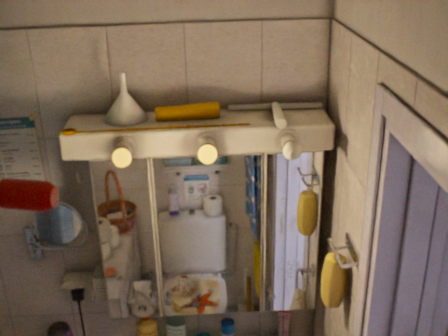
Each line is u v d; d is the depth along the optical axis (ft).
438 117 2.695
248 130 4.522
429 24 2.807
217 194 4.810
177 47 4.770
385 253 3.776
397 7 3.242
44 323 5.918
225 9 4.680
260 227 4.965
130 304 5.251
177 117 4.685
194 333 6.060
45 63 4.777
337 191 4.786
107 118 4.693
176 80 4.889
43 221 5.144
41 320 5.900
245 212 4.895
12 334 5.963
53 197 1.580
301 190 4.829
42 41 4.699
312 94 4.995
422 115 2.890
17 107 4.926
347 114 4.355
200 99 4.970
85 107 4.955
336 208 4.846
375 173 3.620
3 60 4.749
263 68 4.878
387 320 4.019
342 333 4.793
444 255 3.805
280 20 4.715
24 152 5.099
